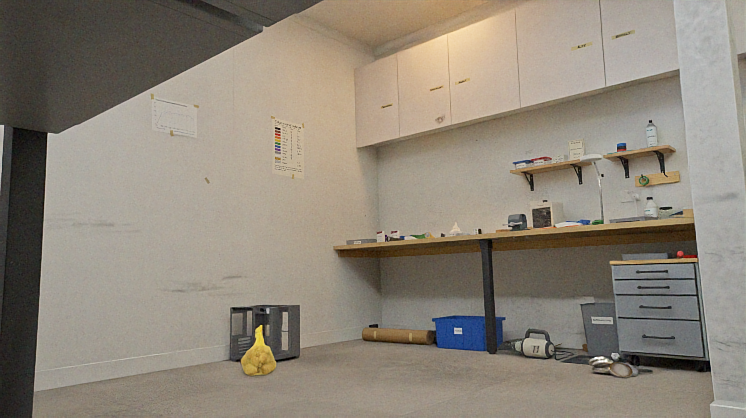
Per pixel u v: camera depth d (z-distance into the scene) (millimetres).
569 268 3599
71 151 2899
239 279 3597
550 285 3676
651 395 2190
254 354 2904
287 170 4005
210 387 2587
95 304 2909
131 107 3168
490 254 3445
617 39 3238
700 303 2638
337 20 4333
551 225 3455
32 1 397
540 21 3573
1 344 679
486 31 3840
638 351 2785
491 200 4021
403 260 4527
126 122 3136
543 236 3347
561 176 3682
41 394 2581
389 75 4417
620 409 1980
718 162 1690
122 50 482
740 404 1611
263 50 3955
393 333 4023
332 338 4159
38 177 727
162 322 3173
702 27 1749
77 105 626
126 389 2616
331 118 4419
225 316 3490
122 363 2971
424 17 4325
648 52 3119
